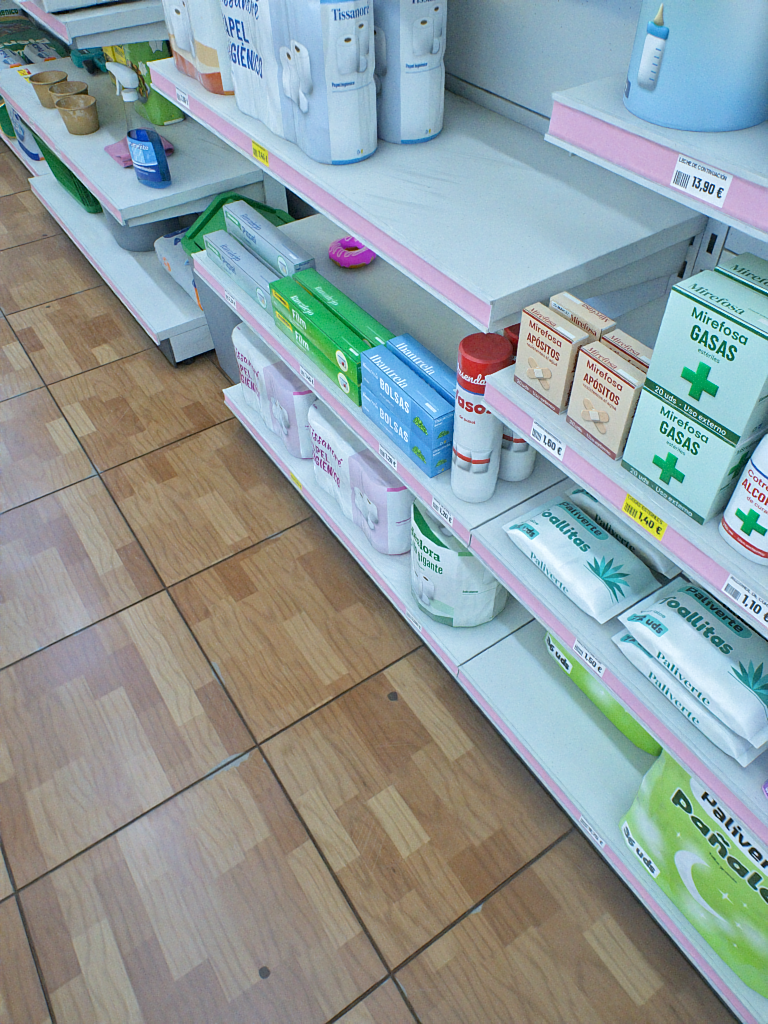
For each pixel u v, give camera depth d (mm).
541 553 1017
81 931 1218
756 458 640
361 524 1589
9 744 1440
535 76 1101
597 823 1179
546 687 1342
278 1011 1138
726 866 937
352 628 1603
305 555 1744
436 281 897
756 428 649
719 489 689
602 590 967
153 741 1437
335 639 1585
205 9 1183
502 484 1161
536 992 1147
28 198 3056
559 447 832
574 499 1104
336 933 1207
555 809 1333
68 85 2301
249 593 1672
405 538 1522
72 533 1806
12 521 1837
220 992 1156
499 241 912
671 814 1007
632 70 641
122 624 1623
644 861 1122
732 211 594
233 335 1768
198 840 1310
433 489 1156
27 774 1399
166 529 1809
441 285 891
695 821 958
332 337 1282
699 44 581
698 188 611
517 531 1047
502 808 1336
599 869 1264
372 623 1610
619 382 733
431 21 1009
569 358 785
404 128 1099
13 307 2500
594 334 795
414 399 1112
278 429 1791
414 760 1400
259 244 1532
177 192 1933
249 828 1322
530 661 1379
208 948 1197
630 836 1135
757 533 668
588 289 934
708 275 640
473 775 1378
